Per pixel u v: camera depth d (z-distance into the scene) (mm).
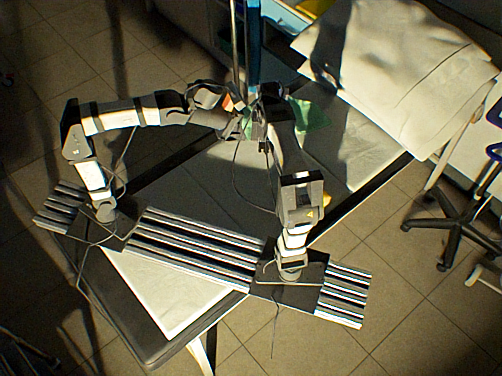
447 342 1993
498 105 1586
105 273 1372
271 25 2274
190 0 2748
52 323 2050
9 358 1541
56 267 2205
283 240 1149
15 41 3174
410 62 1502
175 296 1329
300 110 1743
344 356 1962
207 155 1626
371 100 1536
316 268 1316
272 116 1058
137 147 2627
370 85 1528
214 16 2722
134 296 1330
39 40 3179
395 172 1628
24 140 2662
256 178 1567
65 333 2025
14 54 3096
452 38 1501
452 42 1499
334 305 1270
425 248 2252
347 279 1326
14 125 2729
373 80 1519
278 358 1959
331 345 1989
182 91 2885
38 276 2179
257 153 1630
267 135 1089
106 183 1268
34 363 1953
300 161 973
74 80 2948
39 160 2578
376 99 1524
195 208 1500
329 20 1652
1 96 2869
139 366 1943
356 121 1705
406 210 2377
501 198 2257
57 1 3439
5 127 2721
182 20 2984
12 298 2118
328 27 1642
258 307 2087
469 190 2387
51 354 1974
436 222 2201
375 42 1551
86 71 2996
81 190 1496
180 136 2673
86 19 3312
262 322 2048
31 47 3137
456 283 2148
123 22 3289
